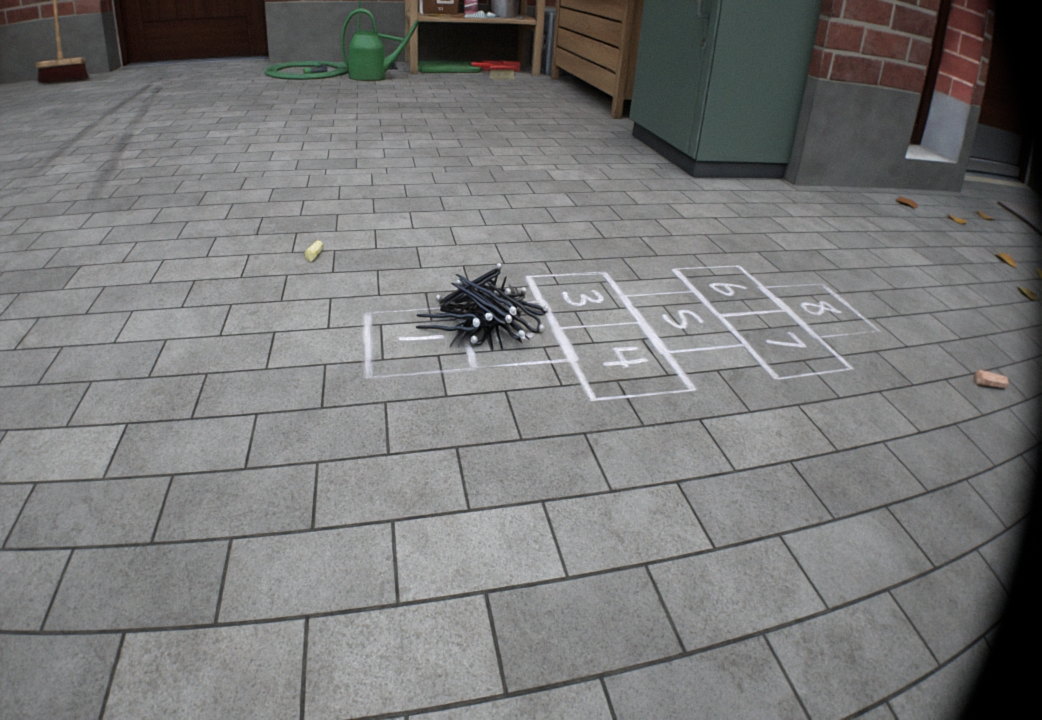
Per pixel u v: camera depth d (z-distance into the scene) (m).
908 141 1.817
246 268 1.157
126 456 0.710
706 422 0.813
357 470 0.714
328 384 0.855
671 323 1.040
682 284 1.171
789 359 0.955
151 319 0.984
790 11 1.606
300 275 1.140
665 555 0.624
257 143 1.923
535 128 2.229
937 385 0.899
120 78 3.036
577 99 2.757
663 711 0.483
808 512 0.673
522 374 0.894
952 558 0.601
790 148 1.801
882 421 0.819
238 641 0.523
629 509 0.678
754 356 0.959
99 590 0.551
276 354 0.913
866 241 1.436
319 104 2.453
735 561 0.616
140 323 0.972
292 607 0.557
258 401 0.816
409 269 1.180
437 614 0.560
